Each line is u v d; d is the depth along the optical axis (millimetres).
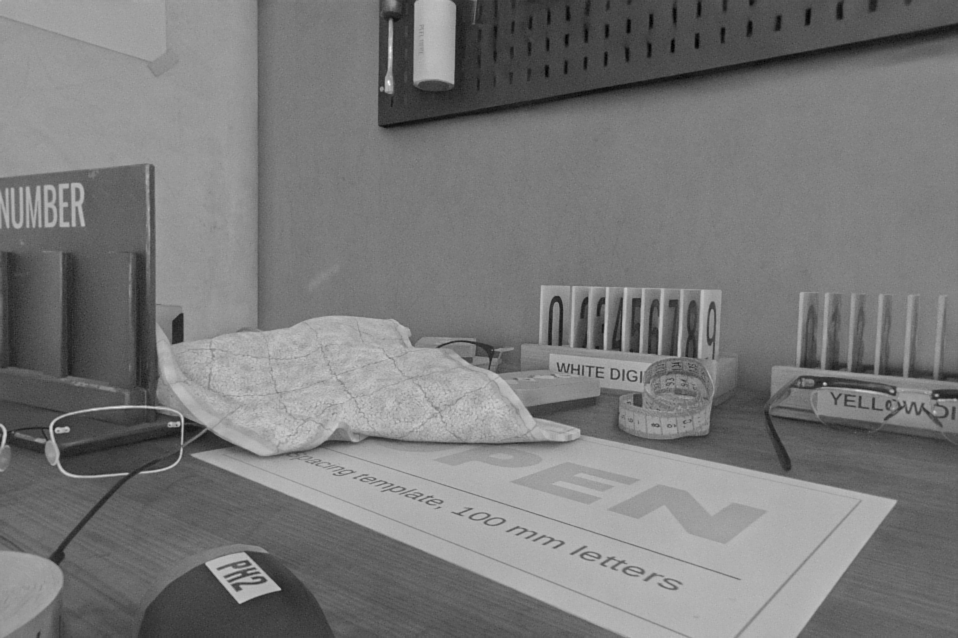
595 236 751
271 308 1111
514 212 815
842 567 235
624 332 585
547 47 781
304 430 359
